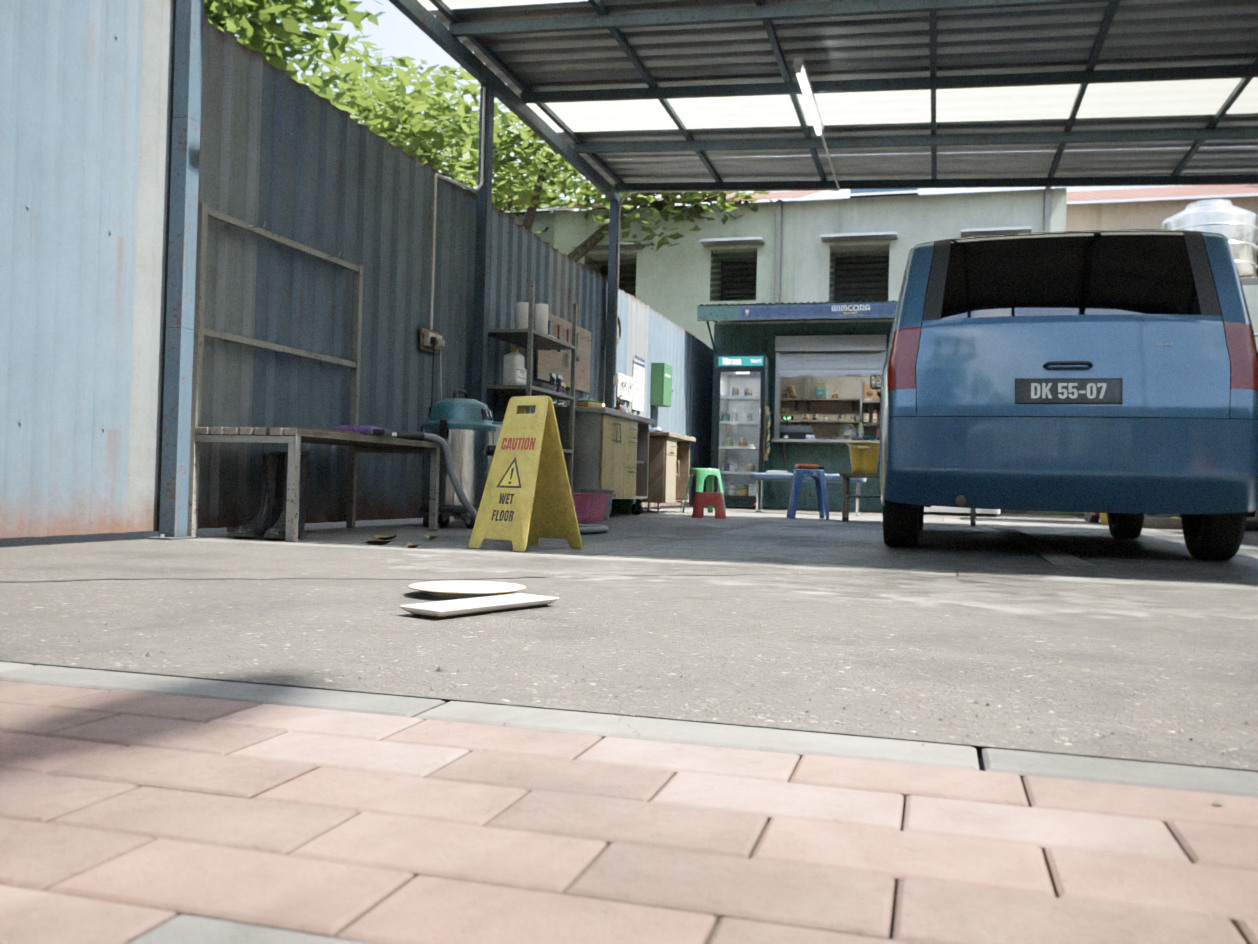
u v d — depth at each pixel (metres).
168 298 4.291
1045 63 6.758
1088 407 4.438
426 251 6.512
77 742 1.048
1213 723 1.273
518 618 2.076
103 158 4.021
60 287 3.837
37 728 1.099
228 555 3.496
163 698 1.258
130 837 0.779
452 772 0.975
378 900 0.680
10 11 3.589
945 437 4.602
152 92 4.260
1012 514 14.535
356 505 5.774
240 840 0.780
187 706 1.218
